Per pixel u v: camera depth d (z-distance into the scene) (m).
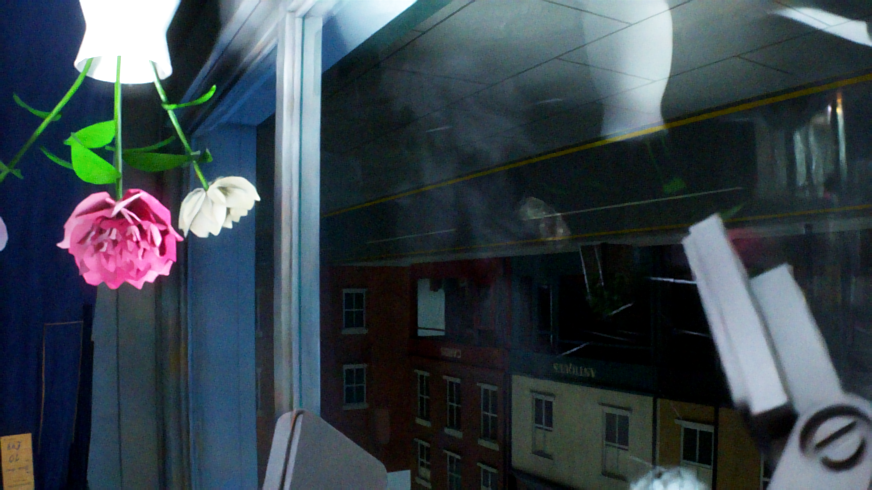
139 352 2.407
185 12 1.898
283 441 0.146
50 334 0.911
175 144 2.311
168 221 0.510
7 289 0.841
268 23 1.372
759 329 0.092
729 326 0.096
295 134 1.251
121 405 2.365
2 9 0.810
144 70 0.717
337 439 0.156
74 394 0.985
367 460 0.161
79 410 1.014
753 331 0.093
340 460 0.153
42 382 0.899
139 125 2.441
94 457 2.307
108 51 0.624
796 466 0.079
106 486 2.320
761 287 0.106
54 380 0.918
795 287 0.101
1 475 0.871
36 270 0.887
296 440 0.145
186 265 2.256
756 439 0.091
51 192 0.902
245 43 1.529
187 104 0.690
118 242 0.522
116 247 0.515
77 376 0.994
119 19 0.635
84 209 0.495
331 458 0.151
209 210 0.760
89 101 0.968
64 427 0.961
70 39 0.906
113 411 2.351
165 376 2.353
